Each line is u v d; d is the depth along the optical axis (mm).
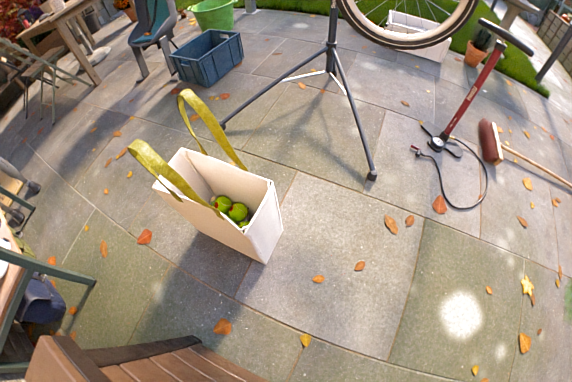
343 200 941
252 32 1742
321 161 1038
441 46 1361
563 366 470
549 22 2069
